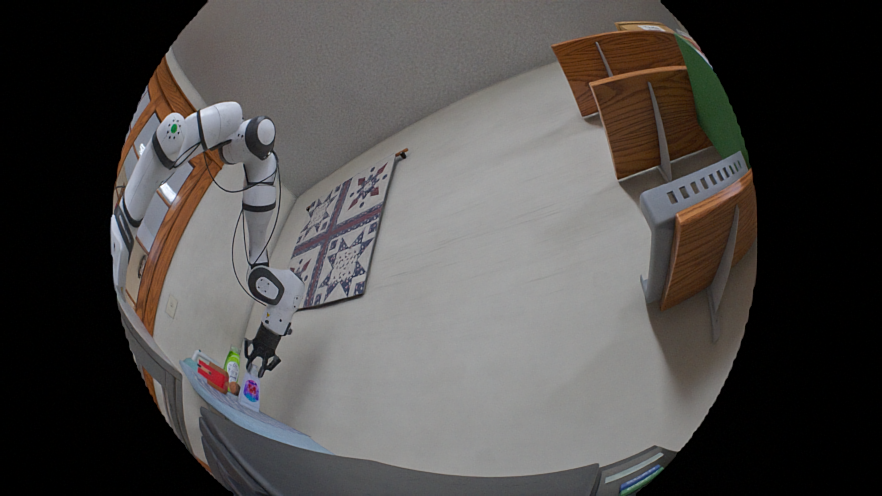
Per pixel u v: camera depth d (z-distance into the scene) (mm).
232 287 1350
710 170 206
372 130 1550
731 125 150
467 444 459
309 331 961
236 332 1277
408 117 1475
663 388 293
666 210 246
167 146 283
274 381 916
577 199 653
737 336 160
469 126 1140
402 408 590
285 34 1036
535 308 568
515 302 604
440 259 805
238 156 608
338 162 1737
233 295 1341
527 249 663
